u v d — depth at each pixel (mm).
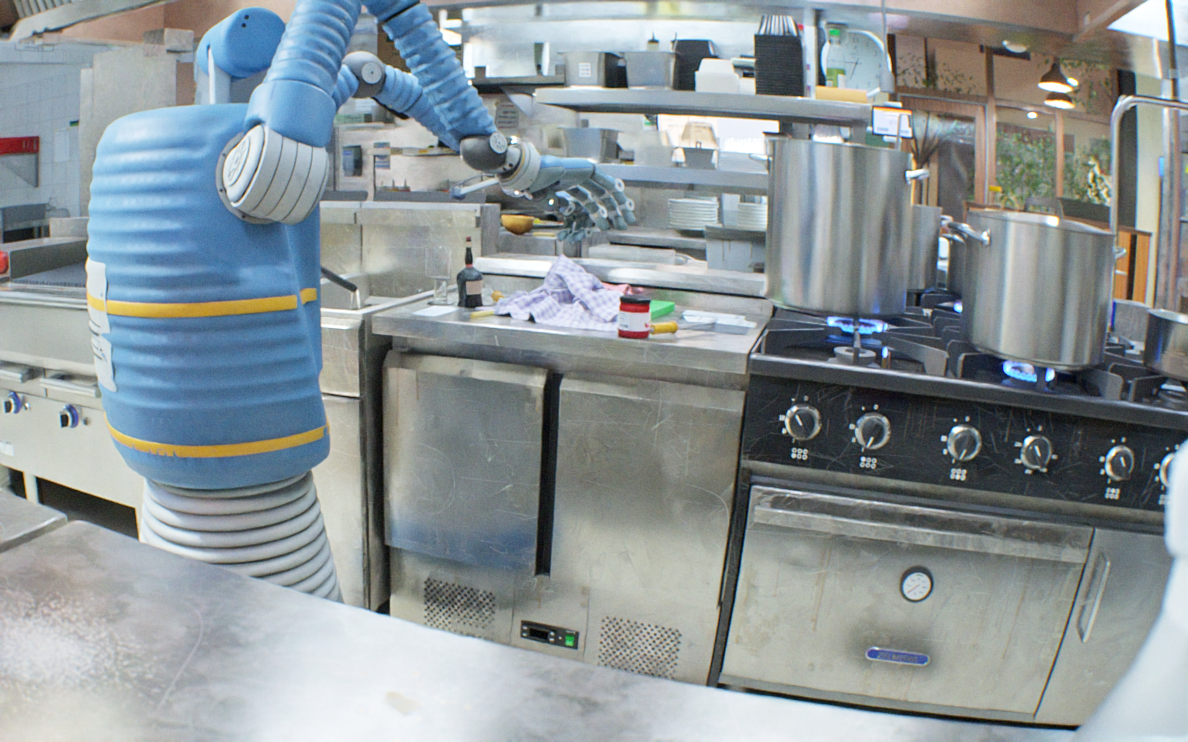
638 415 1739
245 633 592
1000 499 1359
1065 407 1218
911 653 1501
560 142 4777
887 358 1672
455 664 558
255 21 1309
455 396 1928
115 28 4194
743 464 1601
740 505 1633
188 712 492
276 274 1292
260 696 515
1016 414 1299
